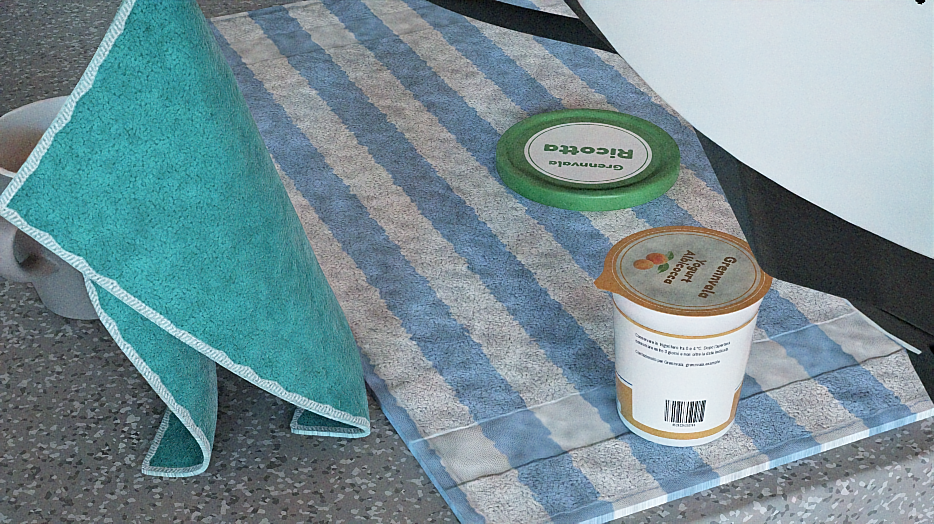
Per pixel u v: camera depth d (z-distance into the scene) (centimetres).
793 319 73.7
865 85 17.0
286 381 63.4
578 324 73.4
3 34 99.7
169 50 57.2
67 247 58.3
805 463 66.0
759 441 66.5
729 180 21.0
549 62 95.7
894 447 66.8
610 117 88.2
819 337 72.6
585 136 86.4
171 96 57.6
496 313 74.1
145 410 68.8
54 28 100.5
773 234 20.2
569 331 72.9
